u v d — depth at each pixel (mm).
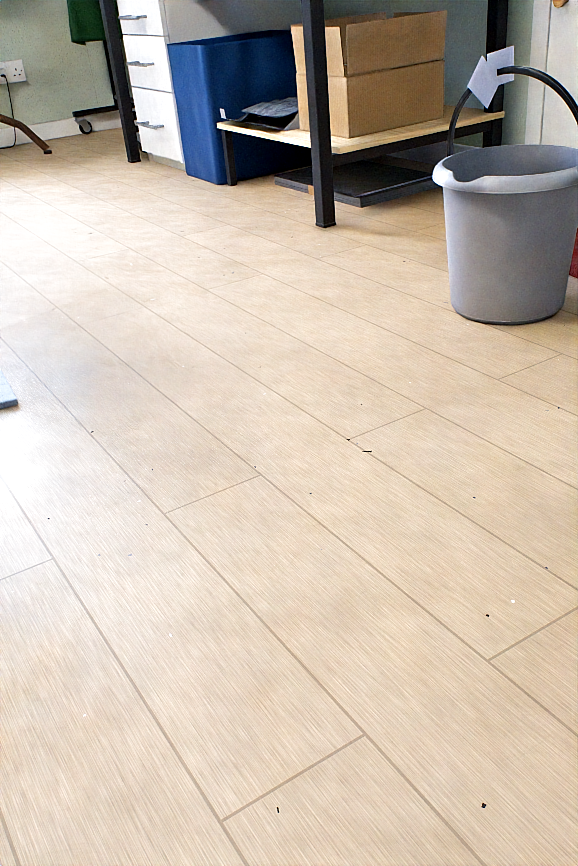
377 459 1163
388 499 1075
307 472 1148
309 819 683
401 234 2100
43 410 1388
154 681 830
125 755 755
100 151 3497
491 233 1446
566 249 1484
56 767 750
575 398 1270
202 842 674
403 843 658
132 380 1464
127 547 1031
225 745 755
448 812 678
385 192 2385
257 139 2766
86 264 2099
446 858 645
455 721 757
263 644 862
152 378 1464
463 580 924
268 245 2114
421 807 684
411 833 665
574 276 1715
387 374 1399
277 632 876
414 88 2279
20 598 962
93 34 3566
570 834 654
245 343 1568
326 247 2058
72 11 3488
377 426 1246
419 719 762
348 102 2180
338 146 2148
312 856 655
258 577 958
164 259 2083
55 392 1447
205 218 2401
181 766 739
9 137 3780
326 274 1879
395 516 1040
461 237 1493
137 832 686
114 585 968
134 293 1874
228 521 1061
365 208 2349
